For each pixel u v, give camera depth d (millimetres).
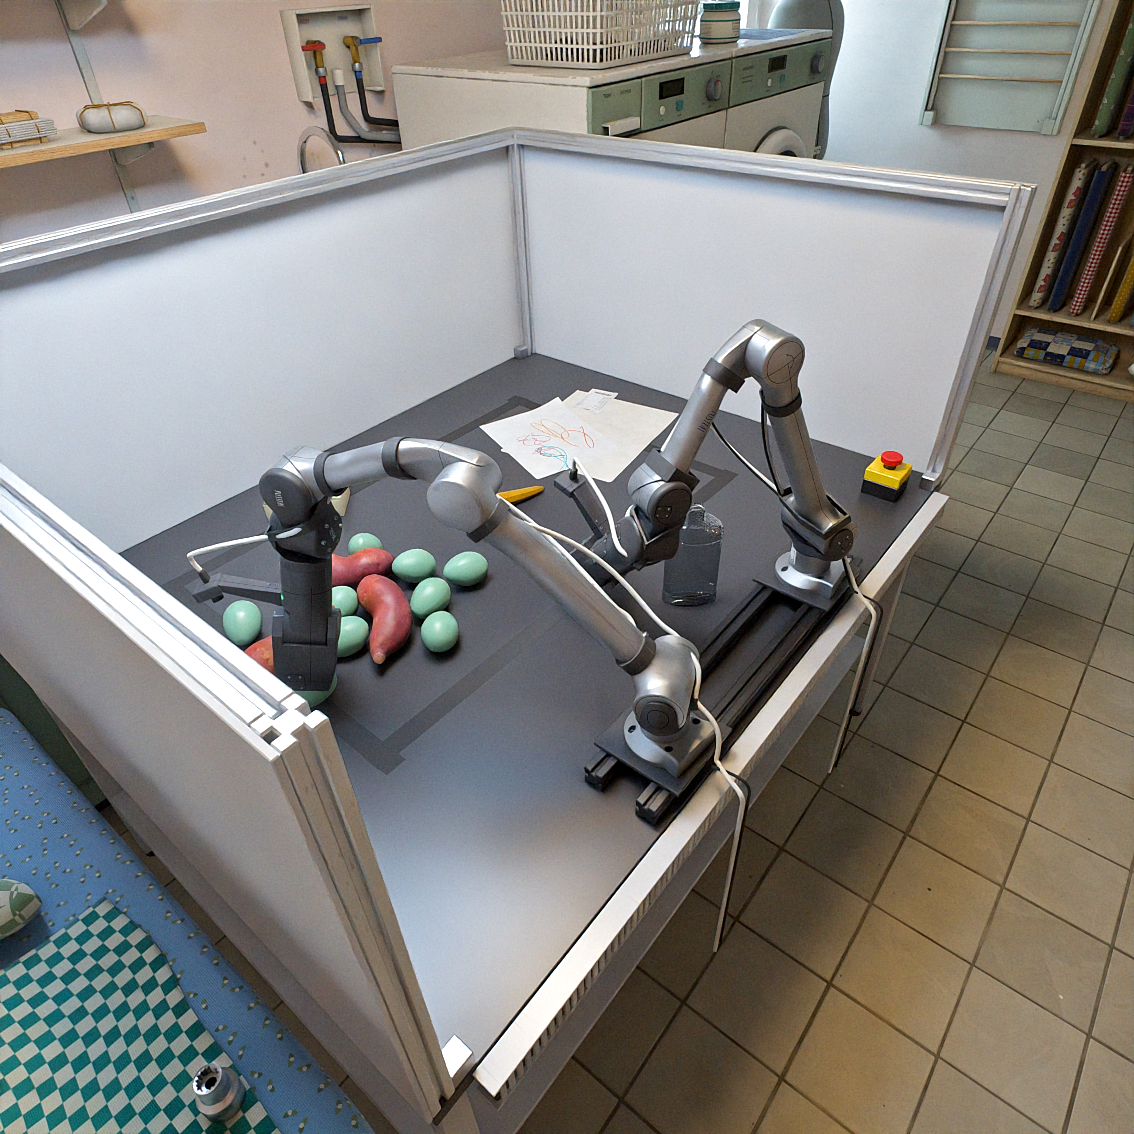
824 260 1495
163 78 1824
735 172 1520
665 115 2089
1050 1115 1301
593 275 1869
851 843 1706
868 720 1974
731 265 1625
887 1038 1400
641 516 1045
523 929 865
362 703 1137
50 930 684
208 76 1898
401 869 927
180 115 1882
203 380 1451
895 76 3428
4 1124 569
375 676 1180
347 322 1651
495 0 2465
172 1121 567
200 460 1508
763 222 1535
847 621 1247
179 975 650
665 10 2008
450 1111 781
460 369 1968
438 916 880
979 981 1471
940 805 1774
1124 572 2403
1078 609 2276
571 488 1155
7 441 1237
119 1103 577
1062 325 3494
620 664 934
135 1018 623
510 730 1089
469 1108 821
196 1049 603
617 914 879
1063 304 3368
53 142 1567
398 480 1624
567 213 1827
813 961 1510
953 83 3294
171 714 495
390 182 1603
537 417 1825
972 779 1826
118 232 1227
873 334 1506
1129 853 1667
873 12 3361
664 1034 1418
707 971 1501
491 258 1906
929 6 3228
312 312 1576
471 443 1739
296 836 433
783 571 1278
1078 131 2966
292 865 488
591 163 1718
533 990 814
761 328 958
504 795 1005
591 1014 1234
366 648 1228
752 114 2443
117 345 1311
